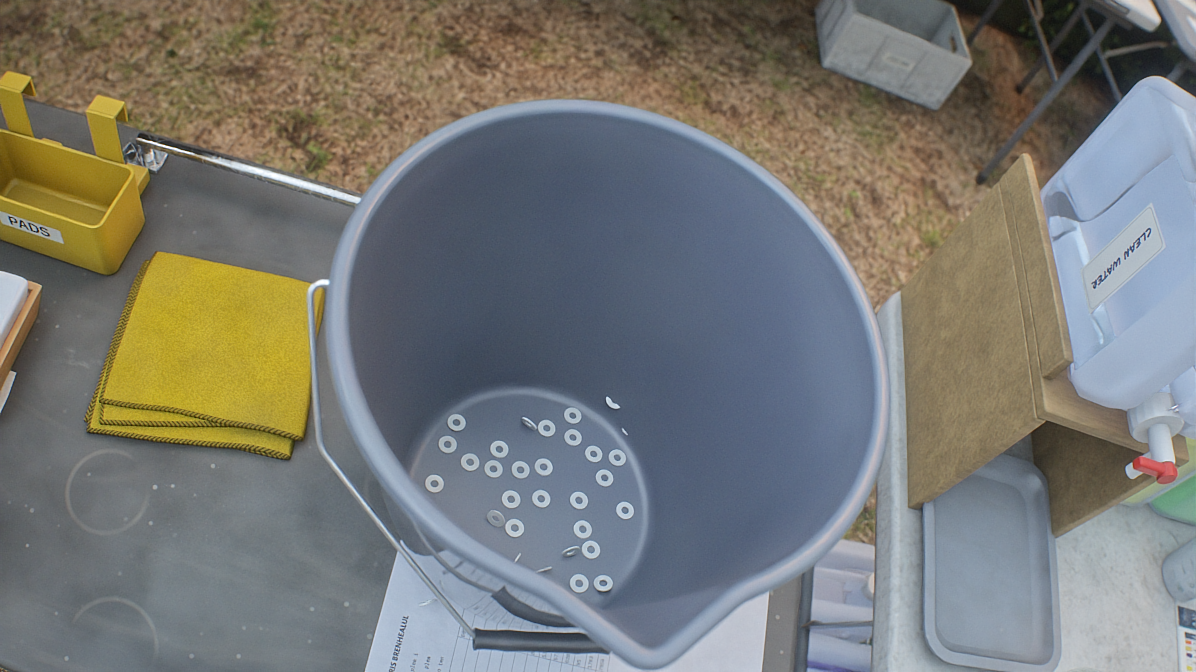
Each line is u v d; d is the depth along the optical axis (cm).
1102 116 284.8
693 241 57.6
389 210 44.8
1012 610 72.5
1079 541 79.5
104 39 173.3
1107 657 72.9
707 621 36.2
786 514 47.9
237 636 54.5
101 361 61.7
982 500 78.2
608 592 63.4
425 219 49.9
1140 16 169.7
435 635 58.7
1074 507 74.4
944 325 78.8
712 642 64.1
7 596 50.1
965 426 70.2
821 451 48.7
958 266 79.1
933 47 225.0
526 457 67.6
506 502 65.0
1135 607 77.1
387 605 58.9
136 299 63.8
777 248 53.6
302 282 69.2
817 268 51.6
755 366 57.8
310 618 56.8
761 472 55.3
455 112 189.1
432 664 57.5
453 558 41.7
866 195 214.0
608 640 34.6
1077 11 238.0
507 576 35.0
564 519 65.7
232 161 71.0
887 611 70.4
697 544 58.8
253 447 61.4
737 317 58.3
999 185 75.0
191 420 60.6
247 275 68.1
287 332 66.5
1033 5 276.3
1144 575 79.7
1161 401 56.0
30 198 66.6
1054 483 78.6
